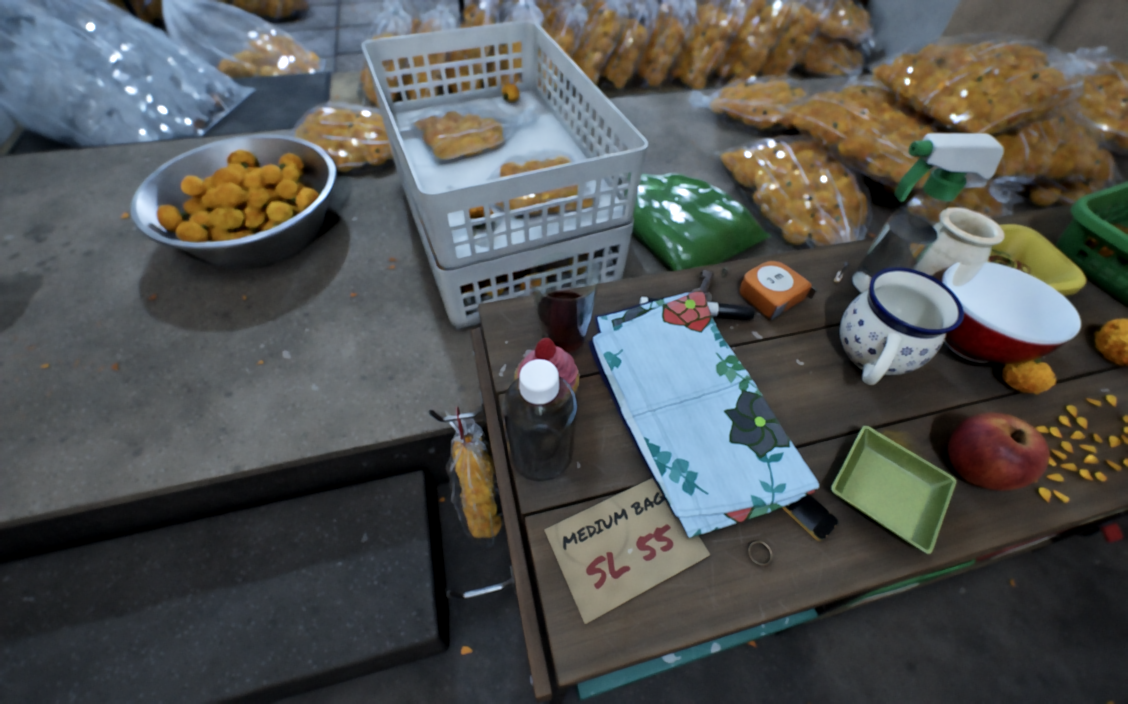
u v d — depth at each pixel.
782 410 0.532
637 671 0.668
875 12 1.940
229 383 0.884
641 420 0.505
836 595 0.422
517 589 0.448
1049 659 0.876
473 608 0.892
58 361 0.900
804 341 0.592
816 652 0.870
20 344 0.919
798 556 0.440
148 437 0.816
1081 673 0.864
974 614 0.916
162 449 0.804
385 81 1.094
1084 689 0.850
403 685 0.820
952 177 0.516
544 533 0.445
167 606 0.773
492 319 0.595
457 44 1.099
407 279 1.056
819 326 0.608
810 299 0.635
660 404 0.520
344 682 0.819
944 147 0.485
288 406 0.860
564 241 0.902
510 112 1.164
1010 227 0.684
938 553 0.446
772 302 0.592
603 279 1.024
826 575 0.431
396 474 0.920
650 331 0.576
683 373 0.542
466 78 1.157
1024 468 0.437
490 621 0.881
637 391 0.526
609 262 1.089
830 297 0.638
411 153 1.046
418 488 0.902
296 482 0.877
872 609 0.915
